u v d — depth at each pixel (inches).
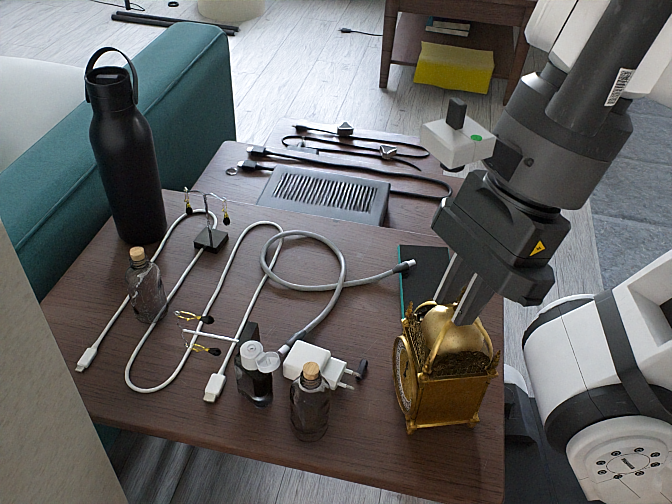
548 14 14.83
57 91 43.88
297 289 28.61
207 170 40.10
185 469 44.31
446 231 19.11
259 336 24.84
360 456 22.34
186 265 29.68
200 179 39.27
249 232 31.85
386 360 25.81
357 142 48.22
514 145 16.09
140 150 26.95
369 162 46.07
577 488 37.78
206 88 44.84
